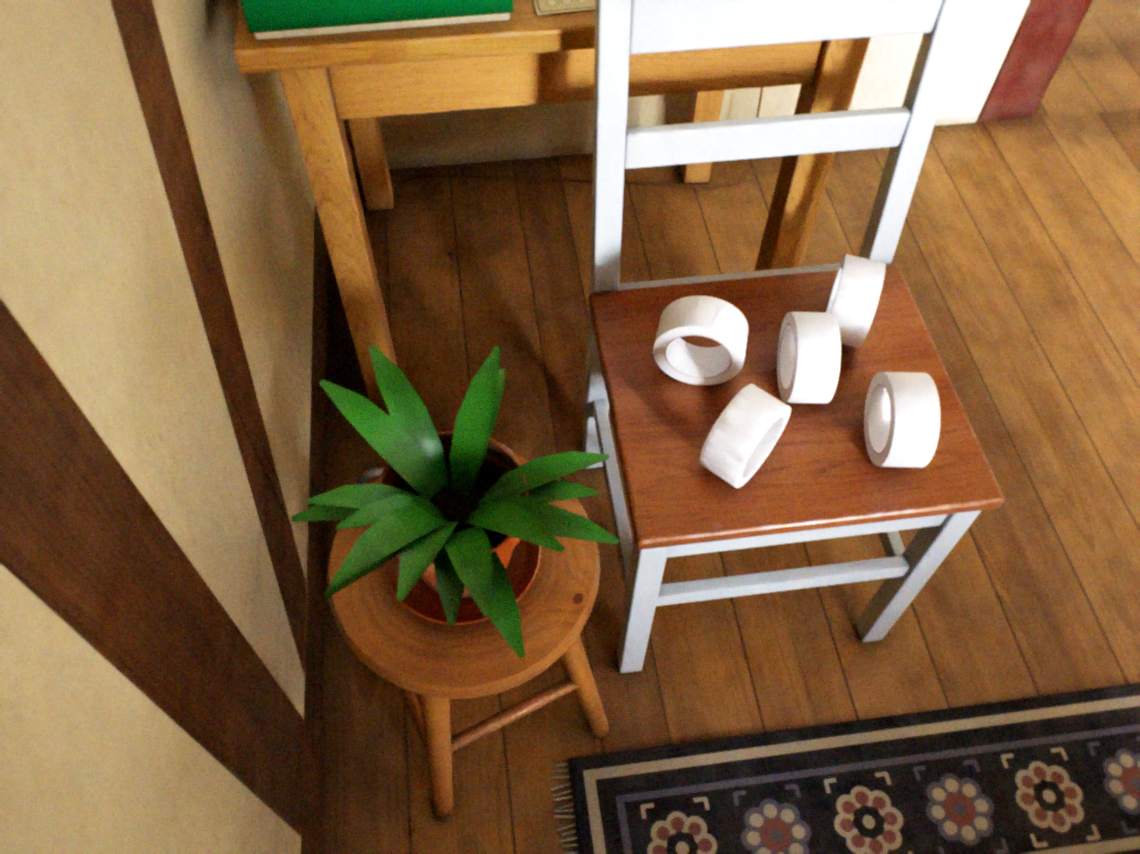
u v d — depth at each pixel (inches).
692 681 55.42
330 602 39.35
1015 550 60.44
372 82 45.38
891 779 52.12
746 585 48.18
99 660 25.36
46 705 22.24
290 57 41.38
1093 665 56.19
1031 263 74.71
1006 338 70.35
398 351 69.13
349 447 64.39
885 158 81.60
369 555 31.47
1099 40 91.59
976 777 52.22
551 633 38.30
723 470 40.25
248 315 46.16
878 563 48.94
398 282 72.96
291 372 55.19
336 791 51.77
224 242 43.05
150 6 35.68
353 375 67.86
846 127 43.76
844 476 42.65
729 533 41.10
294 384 55.70
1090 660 56.36
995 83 81.31
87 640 24.71
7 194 22.97
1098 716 54.19
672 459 43.08
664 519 41.32
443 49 42.04
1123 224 77.28
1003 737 53.47
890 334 47.37
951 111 83.08
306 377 59.77
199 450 36.07
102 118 29.70
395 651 37.81
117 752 25.89
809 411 44.66
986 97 82.31
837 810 51.18
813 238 76.06
